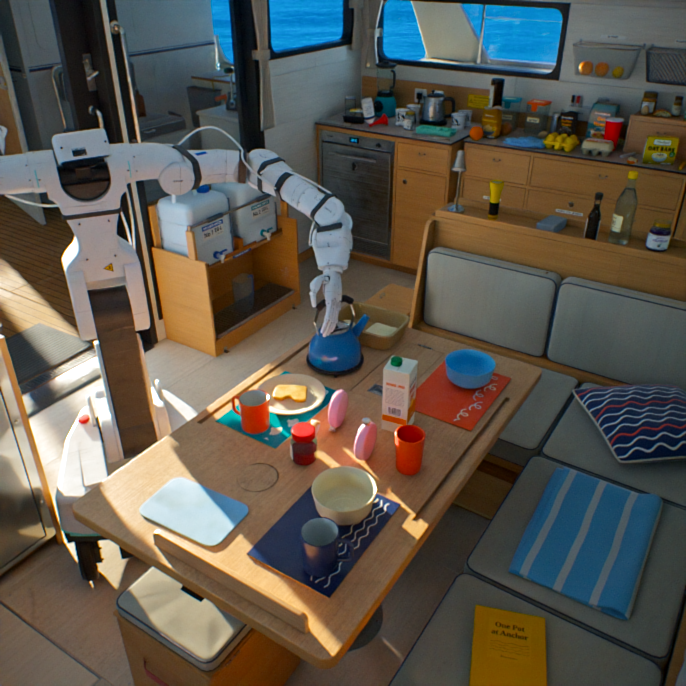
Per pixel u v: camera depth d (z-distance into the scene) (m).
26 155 1.696
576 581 1.751
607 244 2.429
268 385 1.938
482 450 1.720
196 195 3.376
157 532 1.423
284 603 1.271
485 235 2.686
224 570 1.337
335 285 1.797
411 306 3.020
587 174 3.622
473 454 1.706
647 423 2.170
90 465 2.236
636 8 3.576
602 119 3.724
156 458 1.689
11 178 1.679
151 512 1.525
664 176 3.426
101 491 1.588
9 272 4.420
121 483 1.611
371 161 4.136
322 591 1.339
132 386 2.083
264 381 1.945
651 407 2.243
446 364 1.934
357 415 1.843
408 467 1.620
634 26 3.616
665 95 3.675
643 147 3.615
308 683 1.983
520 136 3.972
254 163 1.943
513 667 1.528
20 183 1.693
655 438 2.124
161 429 2.148
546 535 1.878
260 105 3.795
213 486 1.602
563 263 2.561
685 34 3.507
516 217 2.743
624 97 3.788
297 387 1.919
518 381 1.995
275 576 1.376
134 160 1.780
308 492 1.577
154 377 3.366
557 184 3.731
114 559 2.376
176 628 1.667
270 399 1.888
